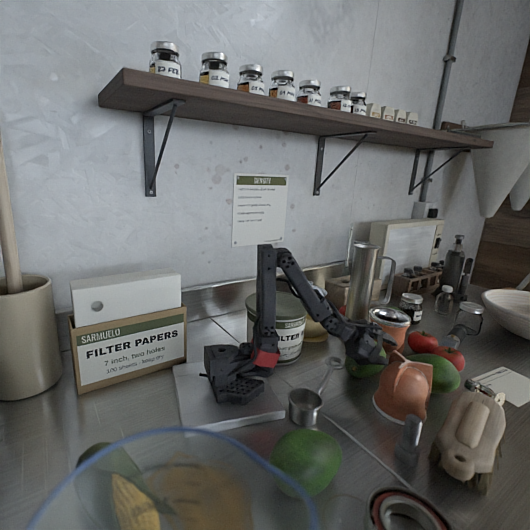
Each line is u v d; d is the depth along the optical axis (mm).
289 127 798
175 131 718
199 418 477
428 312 931
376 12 948
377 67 1005
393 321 704
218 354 517
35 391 532
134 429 473
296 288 494
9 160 573
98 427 475
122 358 567
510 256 1632
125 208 701
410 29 1043
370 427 493
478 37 1260
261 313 499
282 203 933
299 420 487
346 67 938
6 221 525
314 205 1006
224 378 522
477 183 1279
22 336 501
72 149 621
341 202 1070
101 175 659
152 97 526
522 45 1464
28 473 400
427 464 432
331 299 912
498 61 1386
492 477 416
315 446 374
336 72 922
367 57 972
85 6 577
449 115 1286
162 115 694
